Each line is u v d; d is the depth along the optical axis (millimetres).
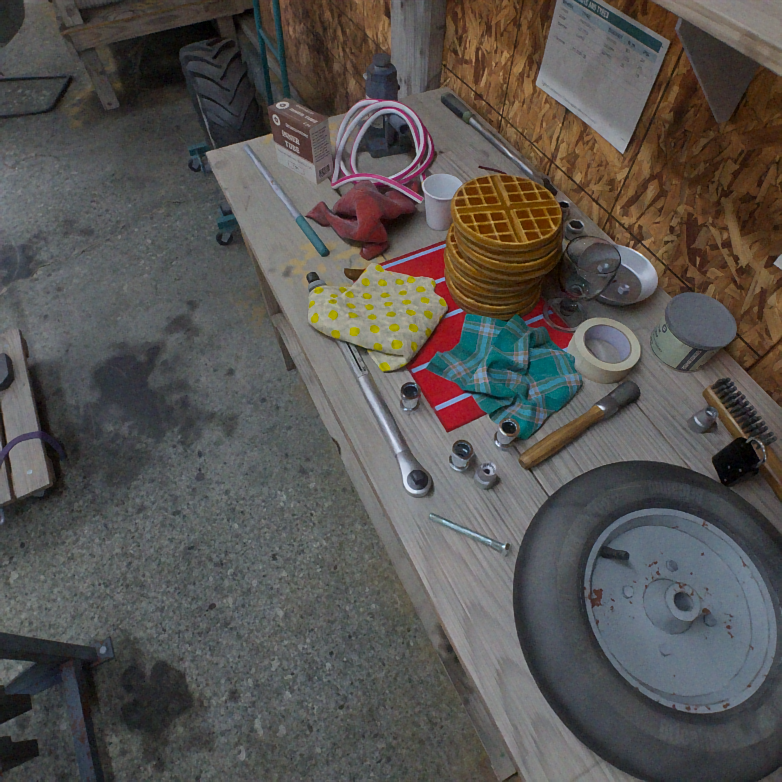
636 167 910
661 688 546
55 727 1276
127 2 2595
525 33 1020
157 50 3228
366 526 1581
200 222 2317
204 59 1806
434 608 657
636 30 790
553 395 796
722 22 465
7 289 2099
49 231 2288
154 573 1495
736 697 521
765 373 832
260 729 1289
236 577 1494
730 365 849
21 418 1593
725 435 777
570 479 738
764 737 491
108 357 1911
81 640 1392
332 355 851
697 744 489
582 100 954
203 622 1426
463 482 734
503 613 641
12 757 955
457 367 827
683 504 630
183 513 1595
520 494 725
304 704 1322
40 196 2424
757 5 478
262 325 1998
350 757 1259
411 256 975
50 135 2708
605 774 548
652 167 879
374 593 1475
